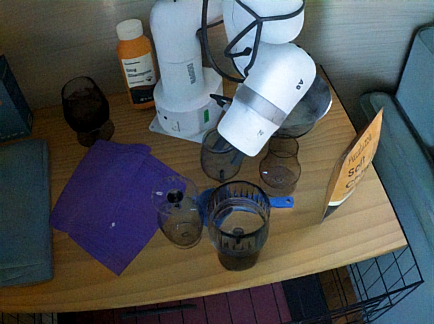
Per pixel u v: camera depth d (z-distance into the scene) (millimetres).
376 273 932
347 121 777
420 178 750
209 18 624
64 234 645
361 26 876
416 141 812
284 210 658
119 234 638
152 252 620
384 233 616
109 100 848
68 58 808
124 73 745
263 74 495
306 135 758
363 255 595
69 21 735
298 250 610
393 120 854
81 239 633
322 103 757
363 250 601
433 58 733
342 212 648
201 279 588
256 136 513
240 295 1191
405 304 772
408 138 818
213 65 453
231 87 853
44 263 571
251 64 493
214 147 551
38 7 688
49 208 665
